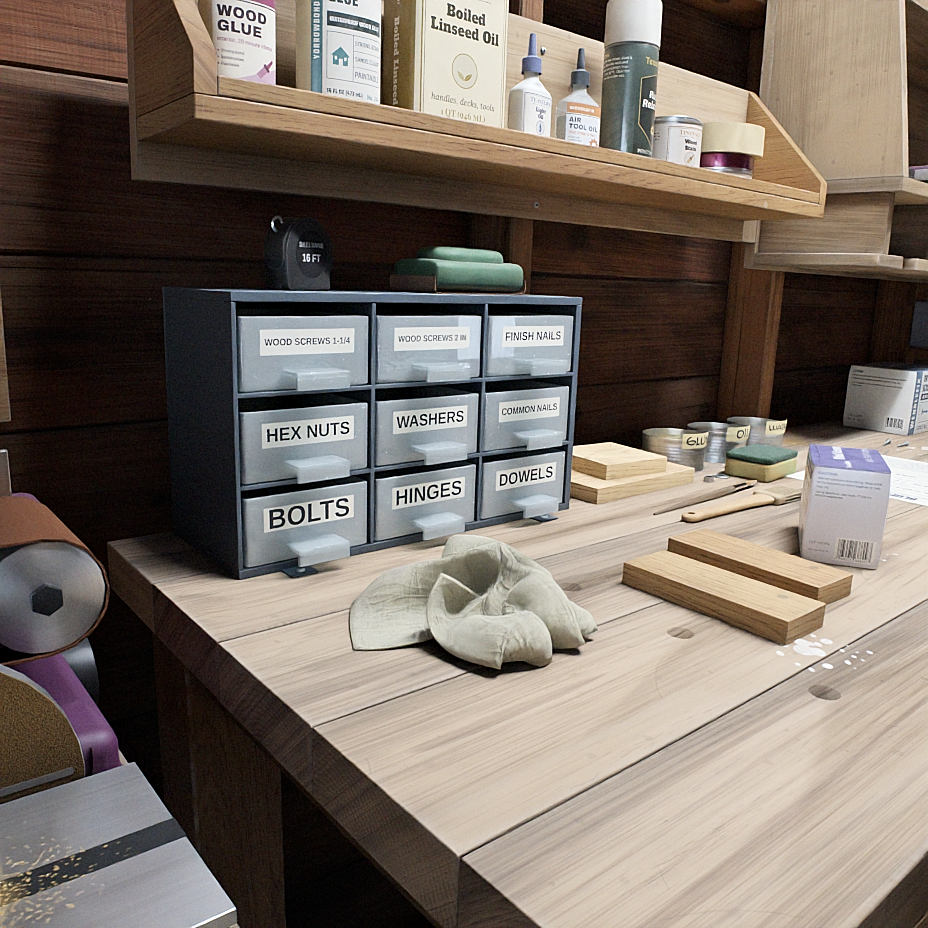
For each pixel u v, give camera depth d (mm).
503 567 591
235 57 627
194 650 576
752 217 1176
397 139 678
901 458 1226
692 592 619
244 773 749
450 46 739
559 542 775
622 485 937
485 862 342
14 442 749
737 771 412
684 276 1346
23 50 692
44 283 740
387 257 972
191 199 811
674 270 1326
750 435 1216
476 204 907
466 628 528
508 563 590
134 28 645
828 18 1137
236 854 761
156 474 843
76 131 731
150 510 846
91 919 311
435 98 740
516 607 557
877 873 339
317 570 674
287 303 789
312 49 672
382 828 393
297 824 1053
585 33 1105
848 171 1145
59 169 729
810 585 630
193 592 622
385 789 390
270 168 747
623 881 332
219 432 646
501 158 752
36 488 770
